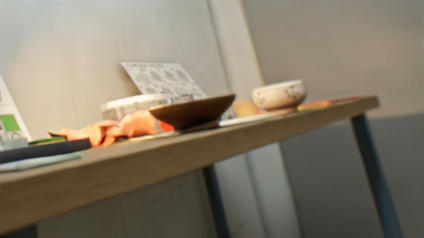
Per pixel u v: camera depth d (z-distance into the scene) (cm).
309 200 177.7
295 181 182.2
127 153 41.3
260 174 199.3
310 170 177.5
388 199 119.7
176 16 194.0
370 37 161.1
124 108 110.6
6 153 62.7
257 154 200.5
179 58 185.8
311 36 177.7
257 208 198.2
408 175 151.5
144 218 142.2
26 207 31.7
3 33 122.2
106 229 129.1
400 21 153.8
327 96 172.7
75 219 121.9
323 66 174.0
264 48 193.3
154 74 160.0
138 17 172.3
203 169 166.7
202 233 162.6
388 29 156.6
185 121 69.1
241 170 197.3
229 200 182.8
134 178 40.9
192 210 162.1
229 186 185.9
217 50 213.5
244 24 206.1
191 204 162.7
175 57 183.7
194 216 162.0
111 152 47.3
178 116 68.6
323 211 173.4
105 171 38.4
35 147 66.7
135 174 41.1
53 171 34.4
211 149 52.1
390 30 156.1
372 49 160.6
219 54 213.8
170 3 193.4
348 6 167.0
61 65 134.8
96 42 149.7
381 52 158.3
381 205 121.0
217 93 201.2
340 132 168.9
